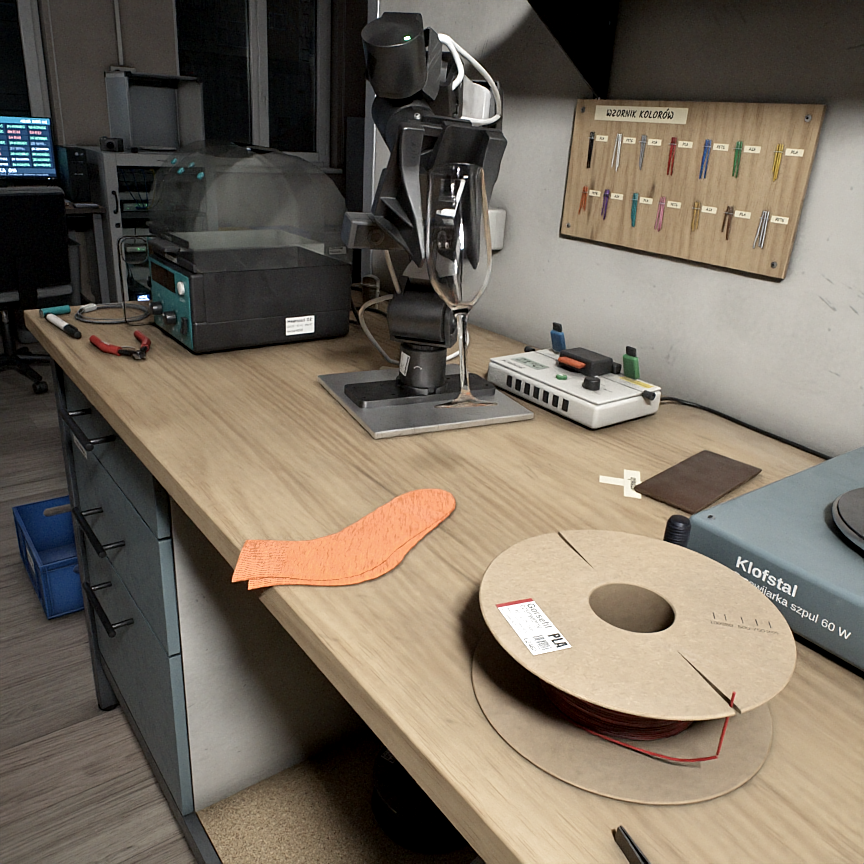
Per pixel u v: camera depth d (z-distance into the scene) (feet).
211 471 2.581
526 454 2.878
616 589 1.715
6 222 10.108
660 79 3.360
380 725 1.625
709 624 1.580
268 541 2.160
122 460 3.642
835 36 2.758
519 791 1.416
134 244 14.494
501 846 1.329
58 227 10.658
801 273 3.015
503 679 1.686
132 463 3.494
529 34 3.920
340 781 4.317
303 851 3.894
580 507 2.500
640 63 3.426
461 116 2.775
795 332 3.079
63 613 6.361
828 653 1.859
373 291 4.853
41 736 5.191
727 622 1.590
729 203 3.171
